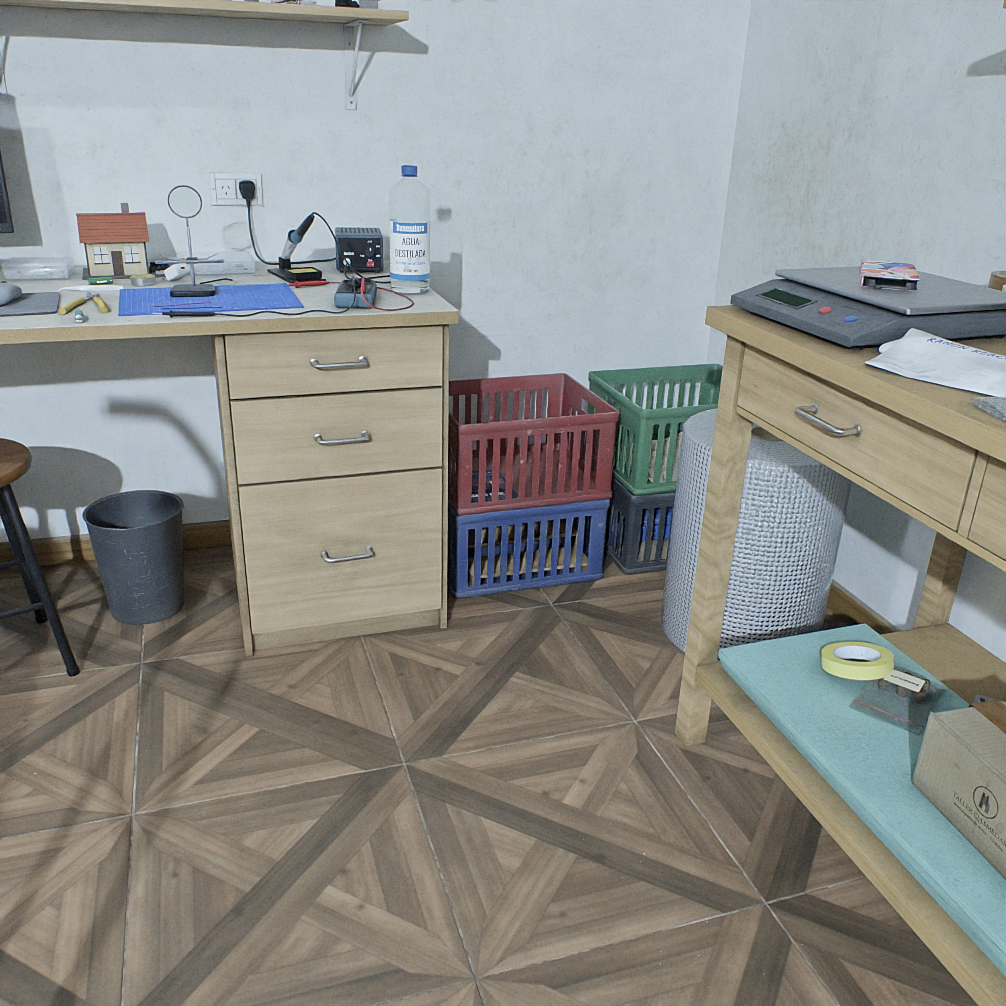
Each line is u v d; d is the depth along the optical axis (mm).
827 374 1236
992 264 1750
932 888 1236
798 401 1356
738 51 2433
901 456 1165
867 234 2065
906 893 1243
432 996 1291
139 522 2229
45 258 2123
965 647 1811
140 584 2094
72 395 2260
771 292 1444
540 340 2586
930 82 1850
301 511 1923
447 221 2374
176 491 2436
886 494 1200
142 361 2279
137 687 1925
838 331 1265
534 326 2563
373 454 1922
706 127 2488
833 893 1481
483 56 2243
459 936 1384
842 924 1426
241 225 2225
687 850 1556
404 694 1931
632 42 2339
